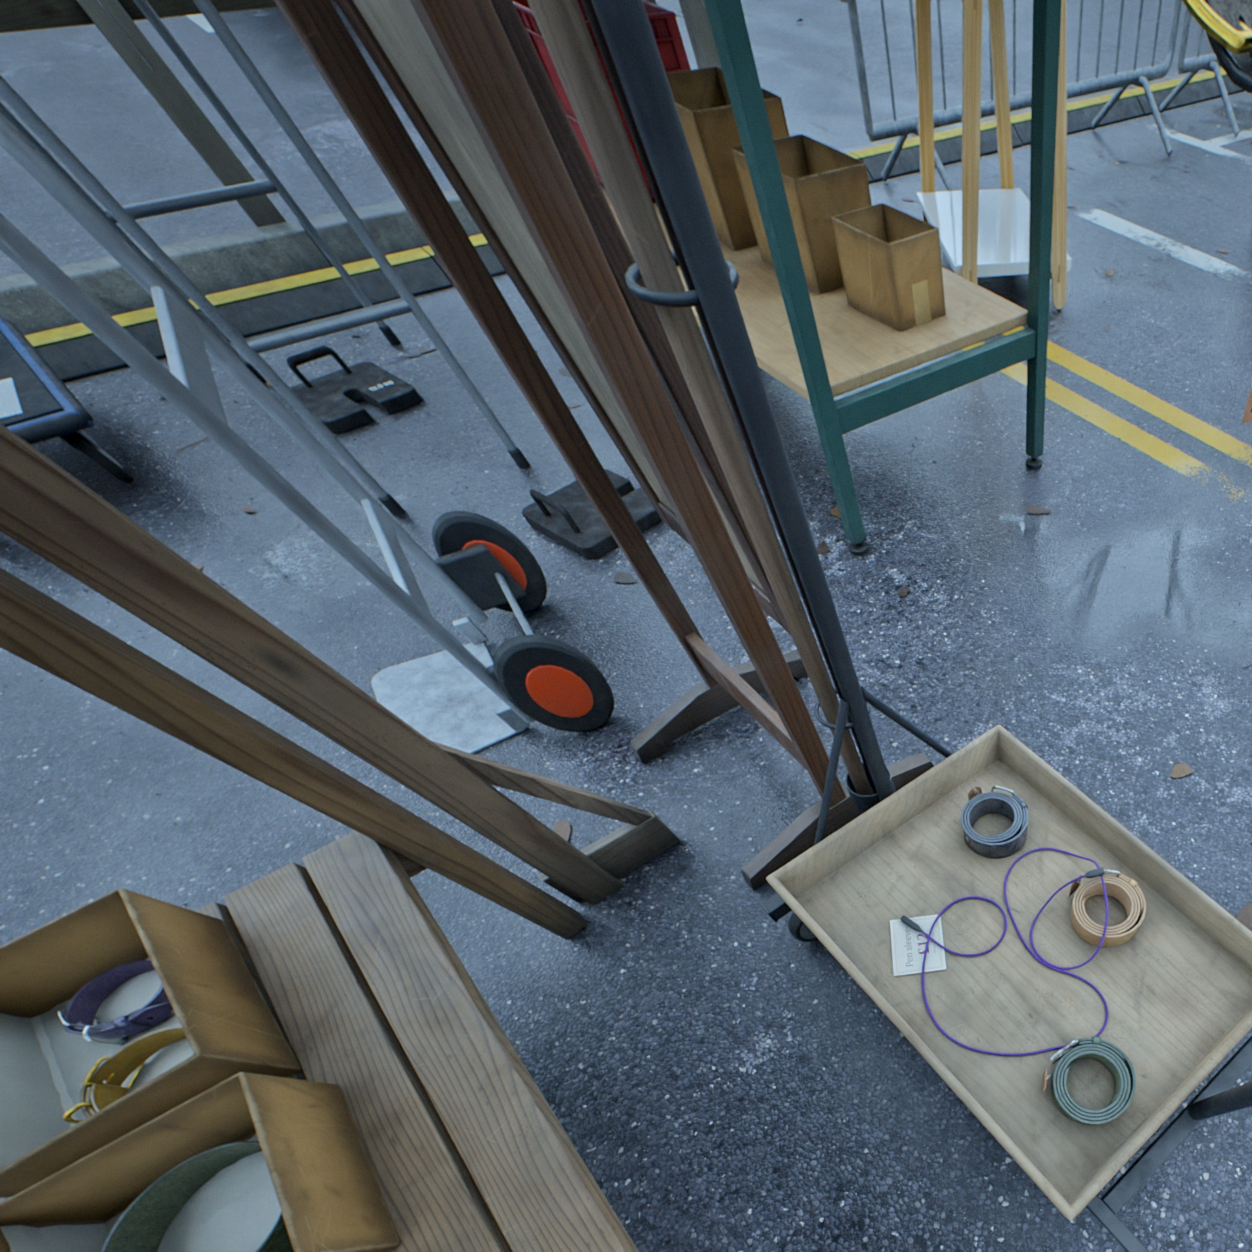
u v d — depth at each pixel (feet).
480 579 3.330
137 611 1.340
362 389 4.542
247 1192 1.457
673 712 3.112
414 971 1.733
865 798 2.406
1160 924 2.332
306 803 1.715
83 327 4.652
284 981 1.707
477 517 3.198
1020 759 2.516
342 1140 1.485
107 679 1.319
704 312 1.034
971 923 2.305
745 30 2.187
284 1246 1.356
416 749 1.888
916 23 5.172
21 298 4.568
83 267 4.705
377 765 1.847
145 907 1.592
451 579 3.256
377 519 2.781
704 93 3.926
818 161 3.701
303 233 5.170
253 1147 1.464
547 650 2.821
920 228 3.419
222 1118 1.433
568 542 3.858
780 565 1.527
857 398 3.340
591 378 1.893
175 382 1.809
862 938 2.262
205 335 2.276
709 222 0.941
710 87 3.924
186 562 1.355
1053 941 2.284
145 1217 1.377
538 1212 1.474
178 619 1.388
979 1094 2.024
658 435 1.417
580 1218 1.472
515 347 1.866
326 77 1.391
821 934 2.051
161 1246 1.400
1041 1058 2.085
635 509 4.008
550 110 1.059
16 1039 1.549
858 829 2.292
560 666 2.905
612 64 0.860
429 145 1.502
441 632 2.642
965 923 2.304
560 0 0.789
